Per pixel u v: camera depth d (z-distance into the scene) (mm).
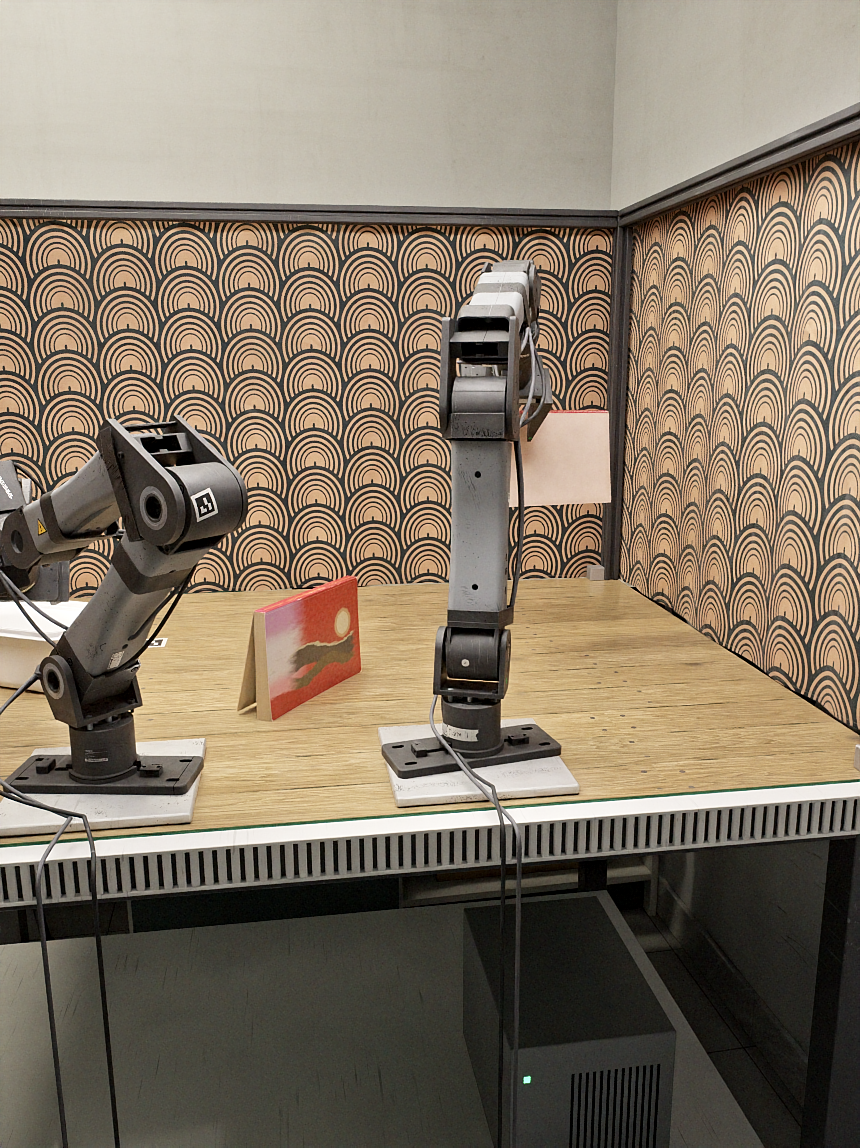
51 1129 1404
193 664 1391
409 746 1038
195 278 1703
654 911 2346
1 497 1004
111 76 2205
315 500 1828
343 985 1726
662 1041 1262
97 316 1691
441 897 2225
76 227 1654
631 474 1841
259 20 2237
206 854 875
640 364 1779
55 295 1670
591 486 1449
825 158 1151
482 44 2340
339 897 2156
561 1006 1311
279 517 1817
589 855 936
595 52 2394
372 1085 1487
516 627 1576
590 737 1115
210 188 2296
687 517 1605
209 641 1505
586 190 2465
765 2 1720
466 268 1771
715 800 960
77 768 956
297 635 1205
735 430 1402
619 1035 1254
